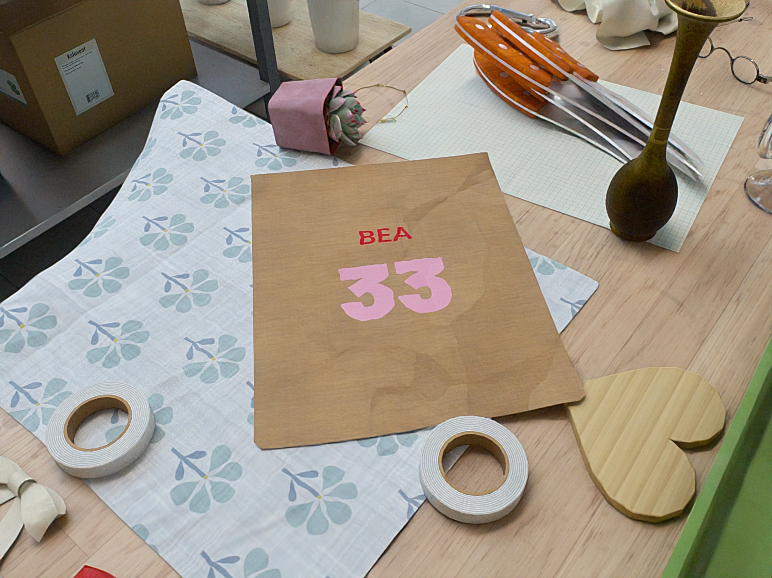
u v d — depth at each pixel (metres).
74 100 1.822
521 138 0.665
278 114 0.635
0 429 0.467
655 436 0.438
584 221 0.585
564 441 0.447
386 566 0.397
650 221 0.539
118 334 0.514
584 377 0.479
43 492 0.422
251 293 0.540
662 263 0.550
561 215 0.591
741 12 0.429
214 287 0.546
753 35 0.782
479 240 0.570
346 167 0.641
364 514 0.414
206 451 0.449
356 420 0.459
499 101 0.709
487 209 0.596
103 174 1.806
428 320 0.514
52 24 1.691
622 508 0.410
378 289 0.536
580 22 0.815
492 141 0.664
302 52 2.272
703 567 0.388
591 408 0.453
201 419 0.464
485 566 0.395
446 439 0.433
